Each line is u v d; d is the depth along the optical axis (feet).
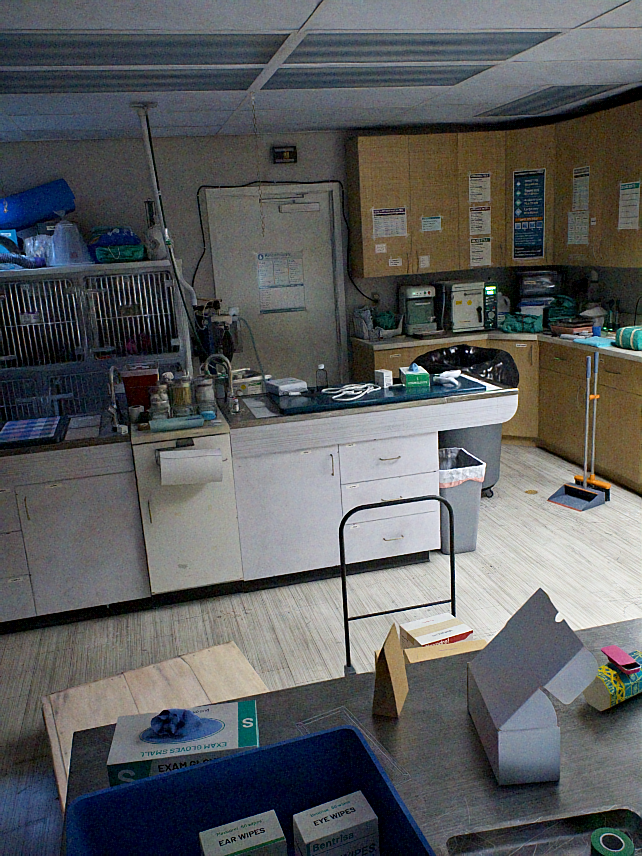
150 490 11.573
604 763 3.974
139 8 8.492
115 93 12.952
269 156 19.113
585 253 18.156
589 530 14.259
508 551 13.570
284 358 20.700
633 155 16.081
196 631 11.482
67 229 16.153
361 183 18.767
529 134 19.077
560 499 15.895
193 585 12.116
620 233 16.799
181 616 11.975
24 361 17.505
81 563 11.678
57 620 11.985
